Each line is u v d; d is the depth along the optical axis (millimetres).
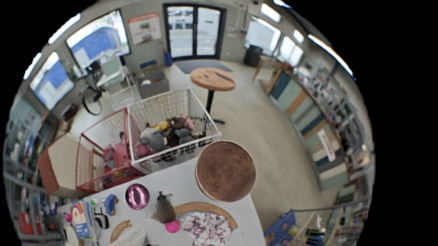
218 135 652
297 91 1084
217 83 799
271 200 1165
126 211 476
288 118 1643
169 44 1673
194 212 483
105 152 1078
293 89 1152
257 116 1648
